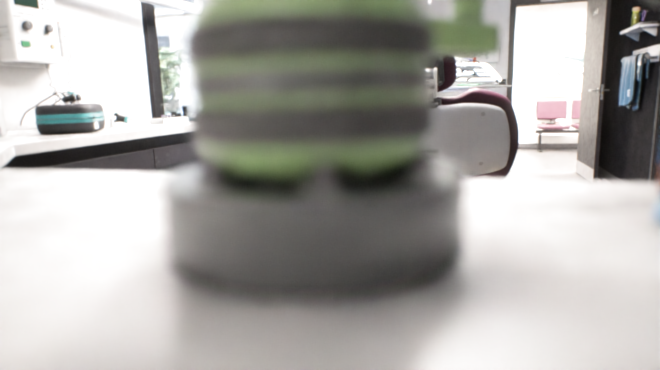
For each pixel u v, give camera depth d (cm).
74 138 132.0
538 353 16.8
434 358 16.7
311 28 20.9
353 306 21.0
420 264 22.8
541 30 824.6
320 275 21.2
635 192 42.0
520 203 39.2
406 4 23.3
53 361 17.3
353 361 16.7
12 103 173.1
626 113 485.6
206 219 22.1
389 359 16.7
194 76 24.5
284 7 21.2
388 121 22.8
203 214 22.2
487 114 177.2
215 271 22.4
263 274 21.4
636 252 26.8
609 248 27.6
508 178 580.9
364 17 21.3
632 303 20.5
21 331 19.6
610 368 15.8
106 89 216.4
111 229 35.0
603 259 25.9
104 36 214.4
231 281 22.1
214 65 23.3
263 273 21.4
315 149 22.3
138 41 235.7
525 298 21.3
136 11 233.7
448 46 36.7
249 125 22.2
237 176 26.0
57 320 20.5
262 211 20.9
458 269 25.0
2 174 64.5
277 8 21.2
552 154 782.4
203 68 24.1
